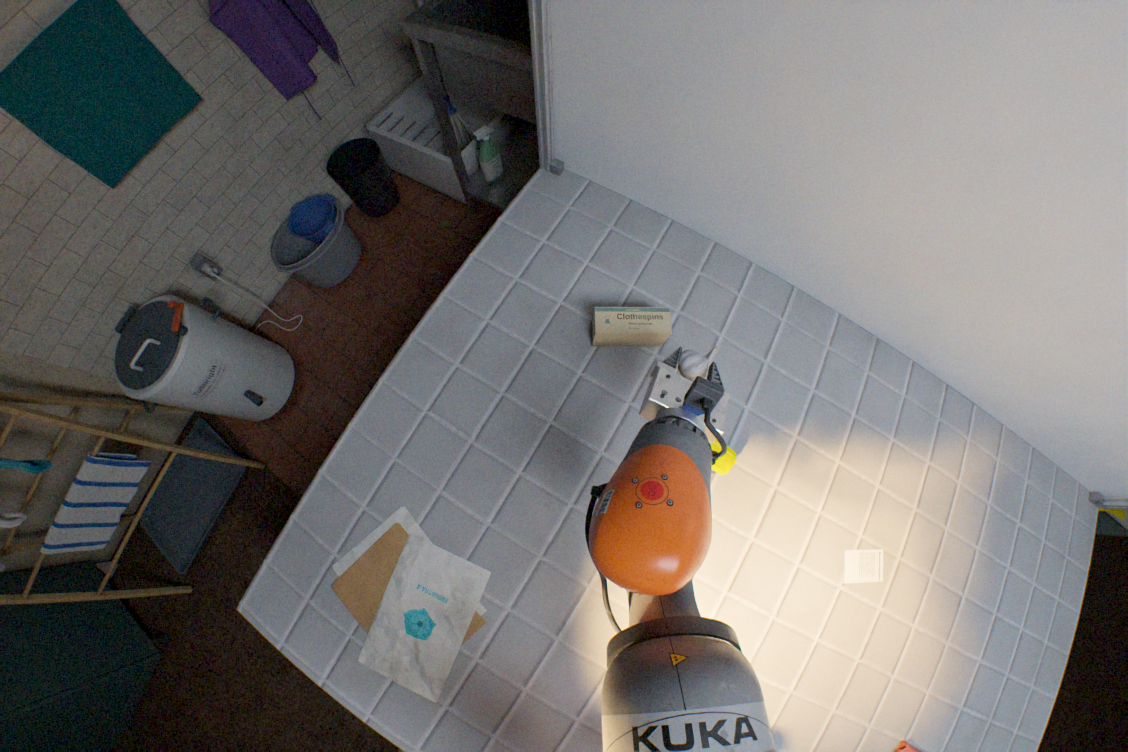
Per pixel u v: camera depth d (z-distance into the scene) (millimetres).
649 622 298
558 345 778
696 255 836
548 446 721
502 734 568
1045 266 404
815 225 641
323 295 1598
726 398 499
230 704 1101
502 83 940
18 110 480
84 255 811
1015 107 296
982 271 487
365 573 650
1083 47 207
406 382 759
